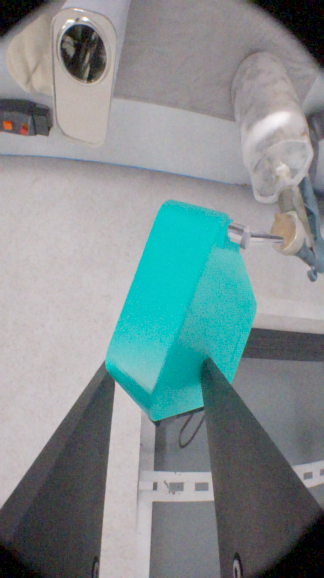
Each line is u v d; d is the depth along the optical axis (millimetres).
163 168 493
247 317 136
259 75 270
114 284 449
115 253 468
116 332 78
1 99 356
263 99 259
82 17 144
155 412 68
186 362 76
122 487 355
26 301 420
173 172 500
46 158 517
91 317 426
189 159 468
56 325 415
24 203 477
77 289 438
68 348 406
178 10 258
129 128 418
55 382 388
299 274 507
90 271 451
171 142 438
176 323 66
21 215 468
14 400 371
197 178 548
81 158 482
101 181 514
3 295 418
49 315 418
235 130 402
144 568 399
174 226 74
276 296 483
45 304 423
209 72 324
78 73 261
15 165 503
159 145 446
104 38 157
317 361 576
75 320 421
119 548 327
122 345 75
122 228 486
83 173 515
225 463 60
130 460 368
